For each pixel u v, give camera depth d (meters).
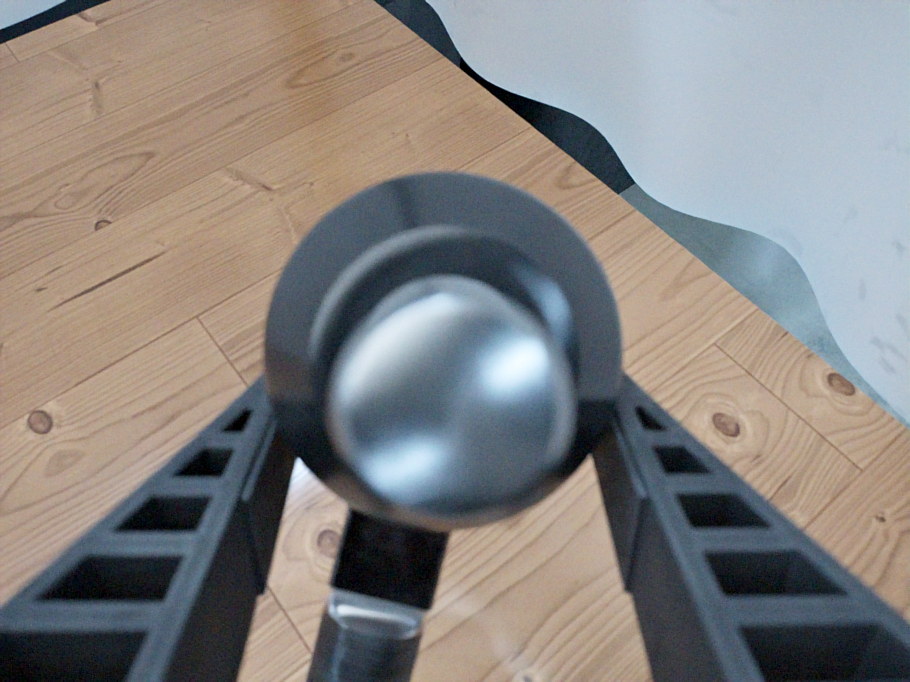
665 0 0.294
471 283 0.081
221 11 0.435
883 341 0.282
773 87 0.279
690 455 0.103
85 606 0.076
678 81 0.302
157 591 0.087
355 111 0.386
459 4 0.391
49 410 0.291
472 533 0.264
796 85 0.275
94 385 0.297
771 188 0.317
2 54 0.414
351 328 0.086
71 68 0.407
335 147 0.372
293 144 0.373
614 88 0.352
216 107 0.389
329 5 0.438
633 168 0.356
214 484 0.096
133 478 0.276
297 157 0.368
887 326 0.278
